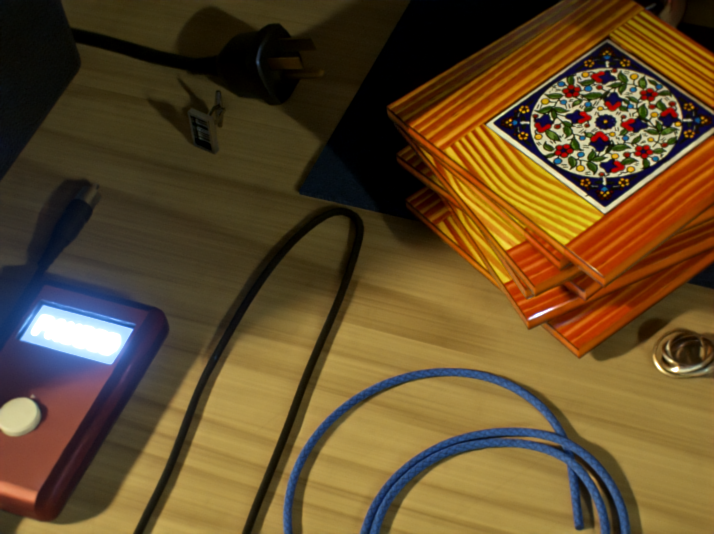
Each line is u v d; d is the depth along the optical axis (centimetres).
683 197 76.4
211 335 83.8
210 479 79.0
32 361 81.8
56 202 90.1
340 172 88.5
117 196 89.8
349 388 80.9
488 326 82.0
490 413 79.2
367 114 90.6
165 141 91.6
